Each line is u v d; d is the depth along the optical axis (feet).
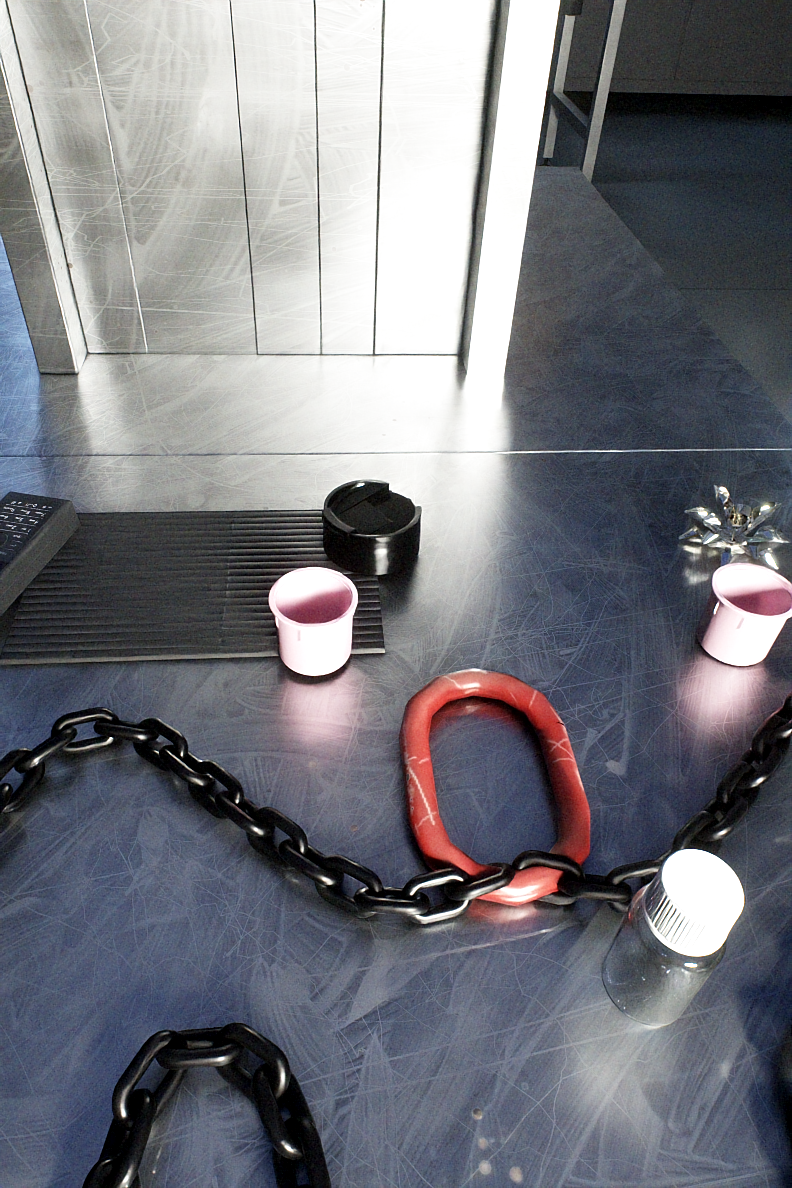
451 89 2.082
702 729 1.509
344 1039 1.094
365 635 1.632
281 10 1.945
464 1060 1.082
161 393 2.326
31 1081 1.044
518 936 1.207
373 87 2.065
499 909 1.236
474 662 1.608
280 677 1.558
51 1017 1.100
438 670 1.589
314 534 1.863
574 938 1.208
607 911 1.241
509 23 1.888
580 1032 1.113
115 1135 0.982
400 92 2.078
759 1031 1.125
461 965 1.172
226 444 2.146
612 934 1.216
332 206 2.248
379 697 1.532
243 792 1.314
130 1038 1.085
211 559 1.784
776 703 1.563
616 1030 1.117
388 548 1.725
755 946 1.212
